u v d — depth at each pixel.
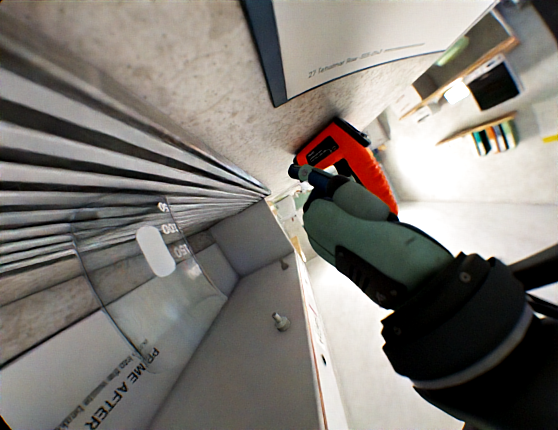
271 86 0.060
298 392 0.068
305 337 0.131
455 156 1.132
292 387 0.075
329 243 0.072
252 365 0.114
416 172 1.977
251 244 0.458
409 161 2.017
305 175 0.098
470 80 0.404
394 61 0.063
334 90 0.090
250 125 0.089
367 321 0.974
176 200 0.100
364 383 0.490
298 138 0.160
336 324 1.138
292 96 0.075
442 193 1.595
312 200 0.091
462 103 0.711
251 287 0.347
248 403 0.066
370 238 0.052
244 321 0.212
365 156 0.138
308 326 0.149
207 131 0.071
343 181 0.076
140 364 0.079
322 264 2.491
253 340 0.157
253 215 0.452
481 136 0.631
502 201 0.661
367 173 0.145
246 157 0.137
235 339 0.171
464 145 0.941
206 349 0.162
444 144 1.215
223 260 0.442
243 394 0.077
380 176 0.138
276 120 0.100
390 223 0.051
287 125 0.116
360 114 0.171
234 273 0.456
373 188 0.147
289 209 1.442
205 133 0.071
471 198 1.099
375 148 2.319
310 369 0.088
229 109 0.064
